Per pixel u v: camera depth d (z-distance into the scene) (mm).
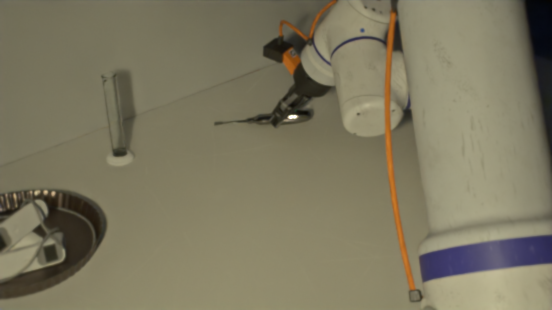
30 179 1650
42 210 1457
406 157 1665
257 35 1988
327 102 1874
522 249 826
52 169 1679
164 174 1647
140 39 1794
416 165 1638
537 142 875
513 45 890
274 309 1303
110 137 1677
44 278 1388
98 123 1802
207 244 1450
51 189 1617
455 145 874
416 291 912
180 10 1830
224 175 1635
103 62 1758
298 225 1487
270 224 1492
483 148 862
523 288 819
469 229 845
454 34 889
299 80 1667
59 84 1712
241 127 1793
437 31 899
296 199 1556
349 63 1489
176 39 1850
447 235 858
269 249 1432
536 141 875
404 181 1592
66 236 1484
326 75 1616
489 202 851
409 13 929
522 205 849
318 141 1731
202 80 1934
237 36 1952
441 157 884
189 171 1652
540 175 866
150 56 1824
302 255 1414
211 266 1399
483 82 874
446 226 873
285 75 1997
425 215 1497
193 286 1357
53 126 1738
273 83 1964
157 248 1446
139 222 1513
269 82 1969
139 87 1835
